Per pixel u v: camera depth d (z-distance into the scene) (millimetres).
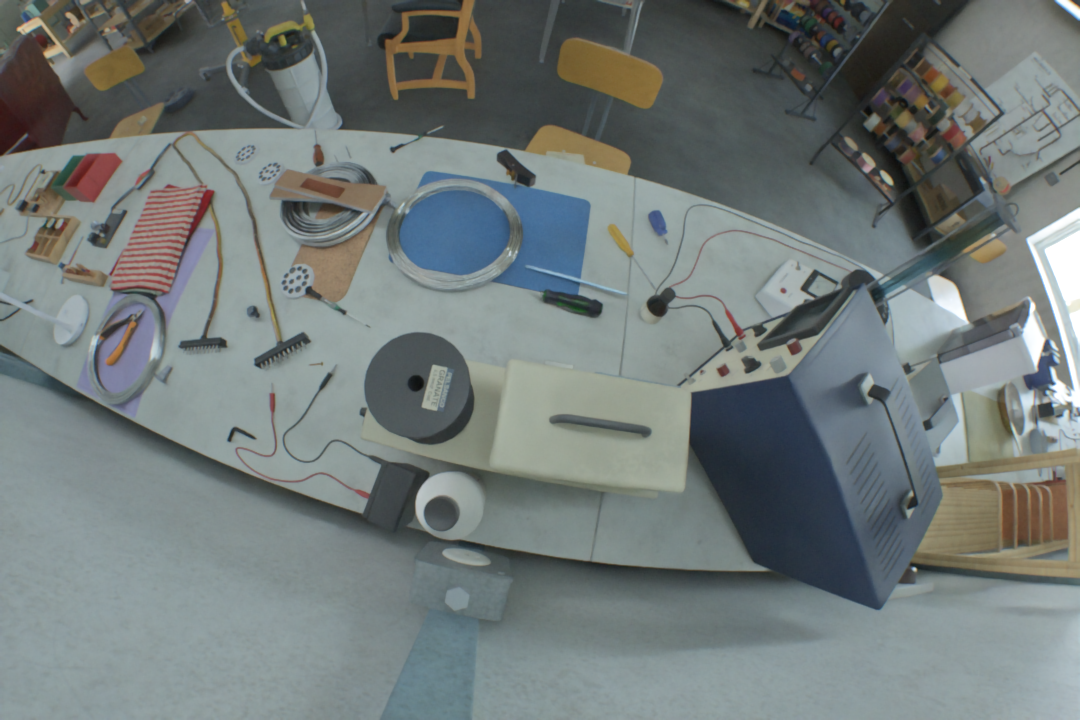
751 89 2473
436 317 624
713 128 2188
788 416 323
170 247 598
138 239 597
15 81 984
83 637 87
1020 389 727
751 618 368
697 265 701
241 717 100
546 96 2118
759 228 755
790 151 2236
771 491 400
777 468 372
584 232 695
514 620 323
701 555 532
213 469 576
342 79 2092
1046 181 1054
